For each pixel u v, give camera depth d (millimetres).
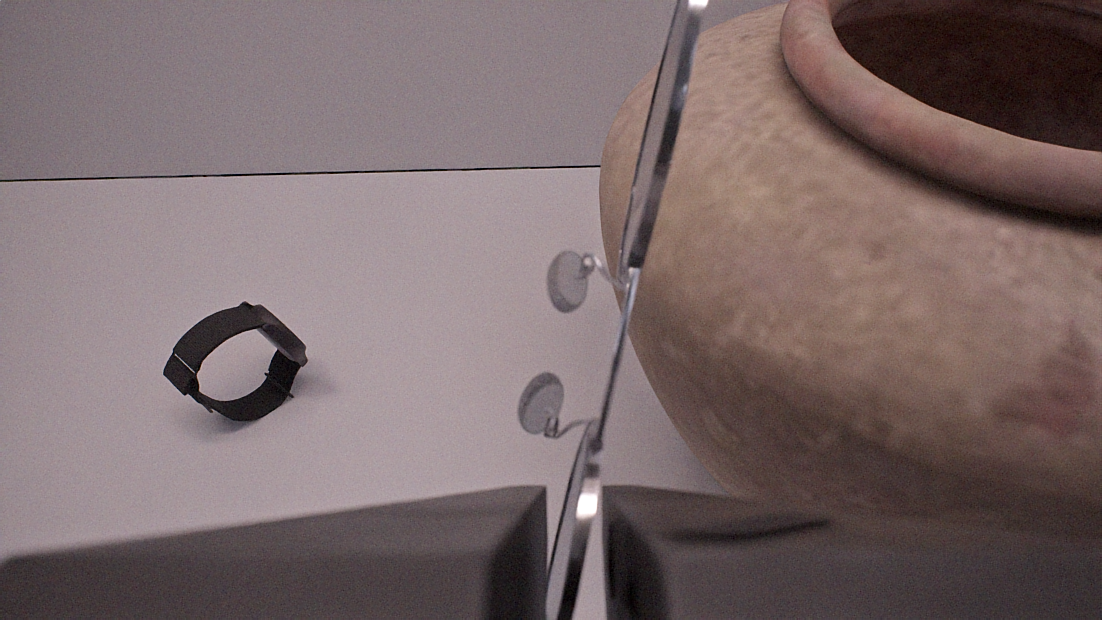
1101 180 201
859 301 212
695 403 256
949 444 202
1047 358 199
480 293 455
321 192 518
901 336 206
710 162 250
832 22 295
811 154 239
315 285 456
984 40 370
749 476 262
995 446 199
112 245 475
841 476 224
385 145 523
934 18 364
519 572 65
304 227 492
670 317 243
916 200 222
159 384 401
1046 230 213
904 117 218
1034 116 378
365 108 504
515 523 61
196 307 440
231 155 518
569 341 431
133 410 389
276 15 460
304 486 362
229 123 503
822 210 226
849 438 213
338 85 492
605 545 118
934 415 202
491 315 443
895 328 207
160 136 505
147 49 467
